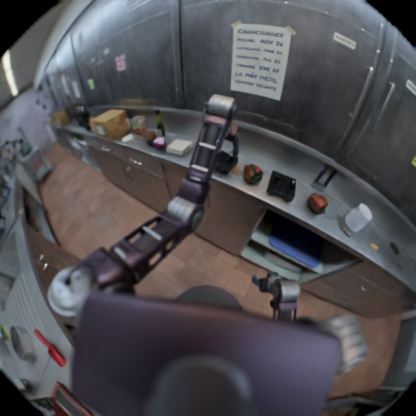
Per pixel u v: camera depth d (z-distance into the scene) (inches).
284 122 19.96
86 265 7.90
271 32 9.50
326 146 18.58
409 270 14.13
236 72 17.04
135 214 63.07
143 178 43.62
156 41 15.31
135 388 2.62
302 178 26.09
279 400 2.39
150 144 32.29
